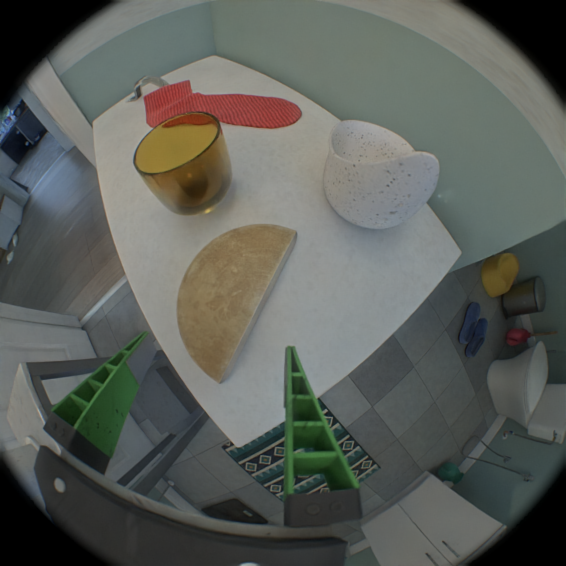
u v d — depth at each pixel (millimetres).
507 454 540
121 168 220
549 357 737
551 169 57
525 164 84
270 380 182
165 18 130
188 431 506
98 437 55
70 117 192
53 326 678
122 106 257
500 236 161
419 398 948
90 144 304
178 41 218
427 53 85
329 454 58
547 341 793
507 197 127
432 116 147
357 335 193
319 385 183
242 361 184
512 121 68
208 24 207
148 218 206
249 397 178
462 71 74
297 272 201
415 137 188
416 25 60
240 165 222
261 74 273
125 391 85
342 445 882
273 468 842
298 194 217
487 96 73
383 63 135
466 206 187
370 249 209
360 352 190
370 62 145
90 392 69
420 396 950
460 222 210
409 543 346
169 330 185
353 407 935
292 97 256
